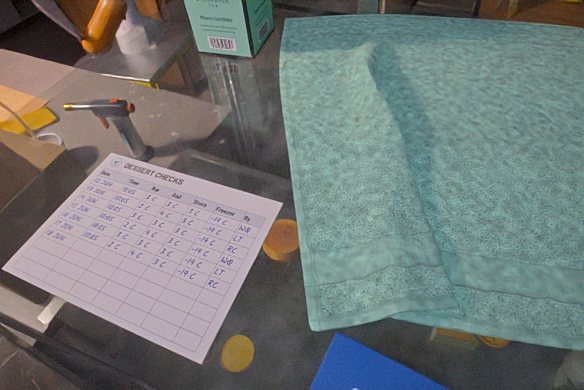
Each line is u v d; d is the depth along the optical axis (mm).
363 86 410
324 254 295
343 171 350
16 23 3224
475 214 312
